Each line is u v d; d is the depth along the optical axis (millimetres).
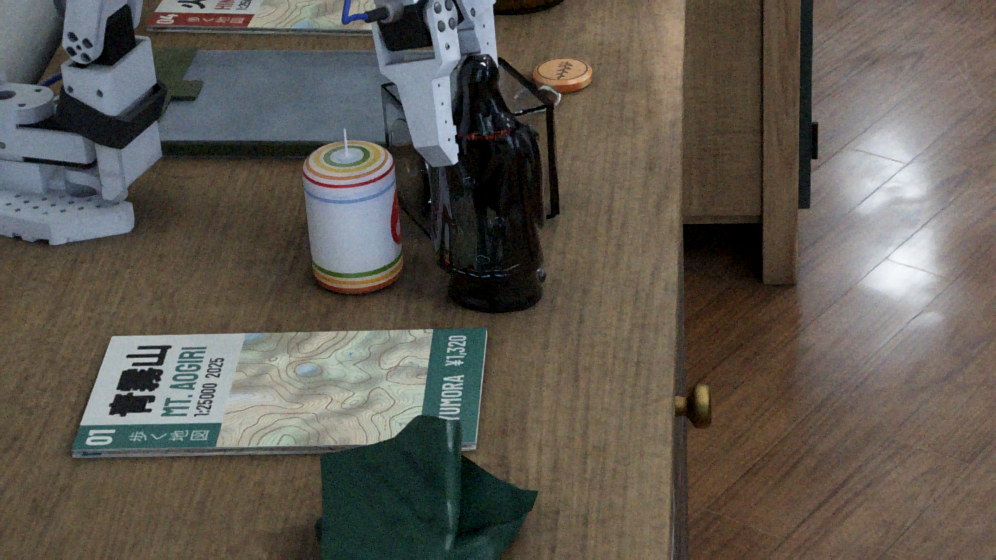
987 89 3408
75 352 1292
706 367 2810
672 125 1488
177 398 1235
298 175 1458
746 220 2940
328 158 1307
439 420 1112
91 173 1405
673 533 1493
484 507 1088
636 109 1510
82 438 1208
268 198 1434
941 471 2599
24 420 1235
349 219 1299
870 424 2686
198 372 1256
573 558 1105
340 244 1308
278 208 1422
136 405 1232
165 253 1382
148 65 1381
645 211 1392
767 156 2871
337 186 1290
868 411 2709
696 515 2555
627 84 1543
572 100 1527
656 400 1217
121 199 1439
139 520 1152
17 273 1372
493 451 1186
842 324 2876
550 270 1339
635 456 1175
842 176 3204
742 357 2824
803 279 2974
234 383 1245
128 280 1357
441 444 1079
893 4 3684
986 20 3613
